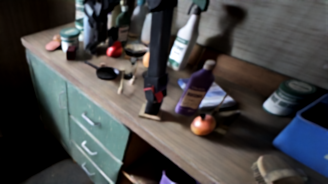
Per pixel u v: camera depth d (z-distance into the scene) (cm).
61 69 109.5
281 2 68.9
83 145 127.4
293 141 60.7
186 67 100.9
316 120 62.9
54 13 189.1
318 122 62.8
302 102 69.2
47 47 121.2
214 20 87.2
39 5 189.3
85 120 115.9
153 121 77.7
